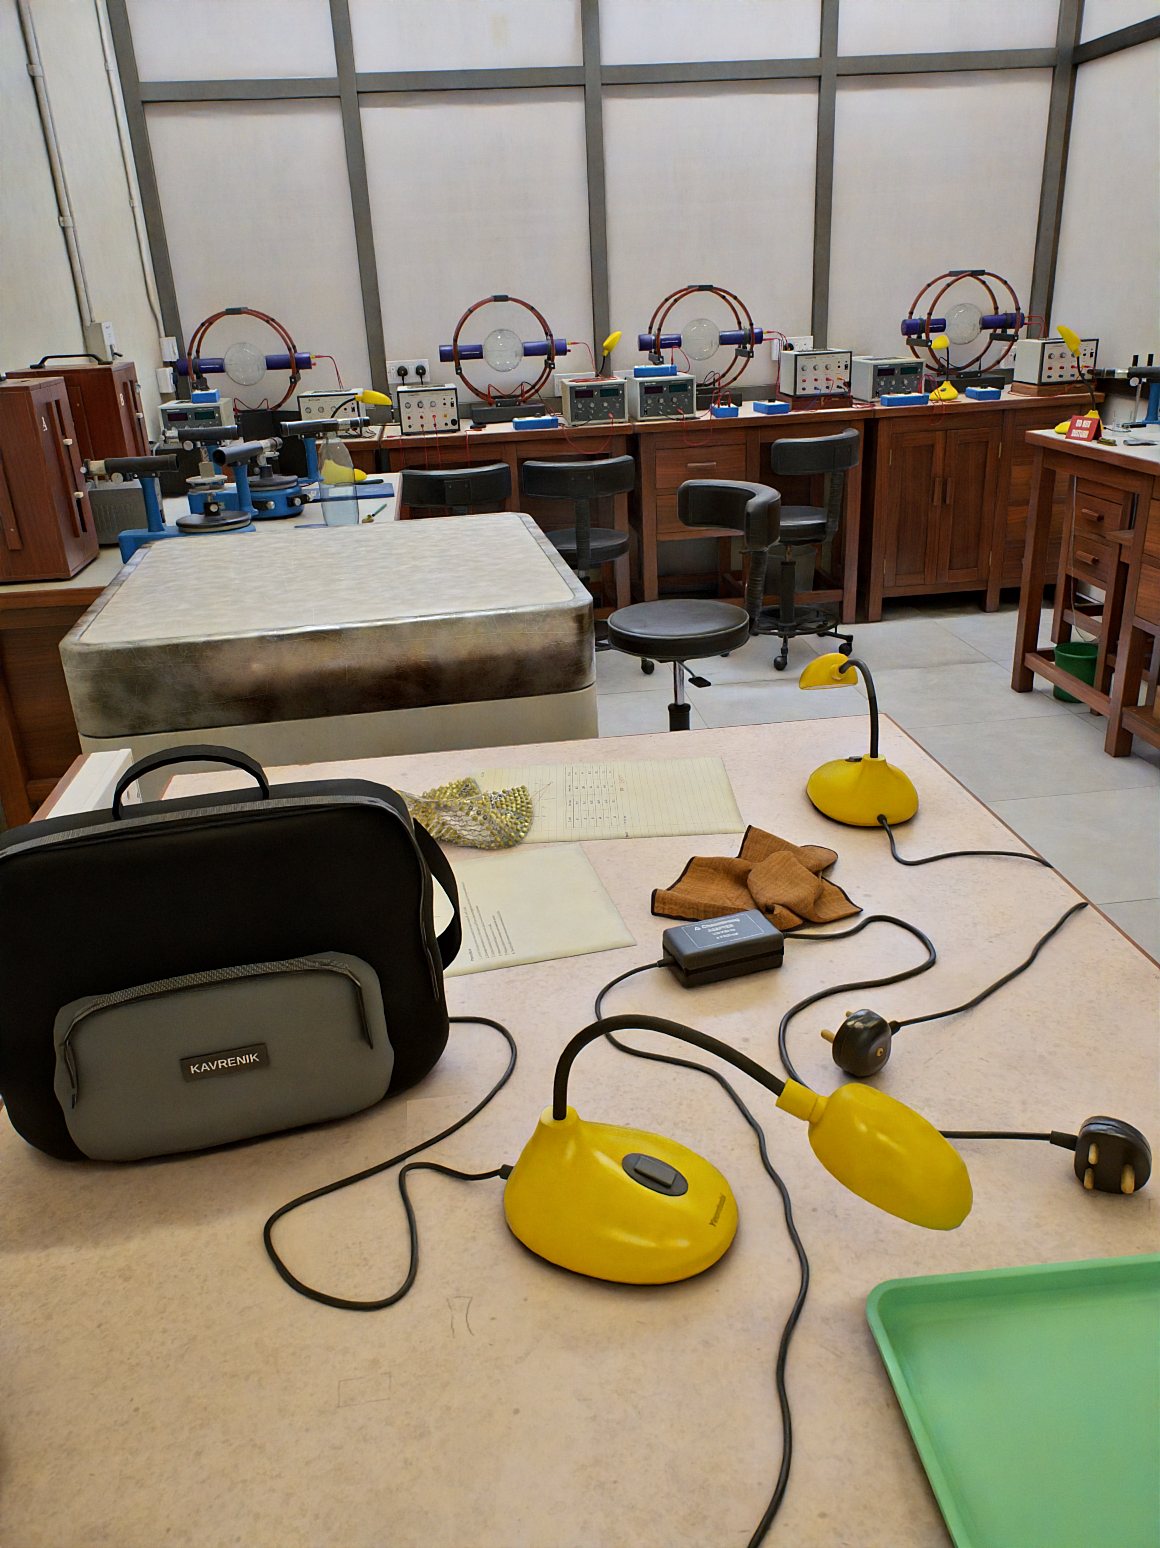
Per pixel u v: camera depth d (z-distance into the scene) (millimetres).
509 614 1606
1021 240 5127
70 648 1534
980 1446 575
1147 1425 582
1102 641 3829
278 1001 753
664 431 4658
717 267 5014
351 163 4680
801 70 4754
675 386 4612
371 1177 769
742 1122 801
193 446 2984
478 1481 572
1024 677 4134
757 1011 920
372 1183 764
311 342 4929
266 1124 780
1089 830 3141
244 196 4701
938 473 4855
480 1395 615
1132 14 4488
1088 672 3980
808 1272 676
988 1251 689
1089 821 3190
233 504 3005
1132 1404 593
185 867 738
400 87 4605
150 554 2066
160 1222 741
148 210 4657
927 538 4954
